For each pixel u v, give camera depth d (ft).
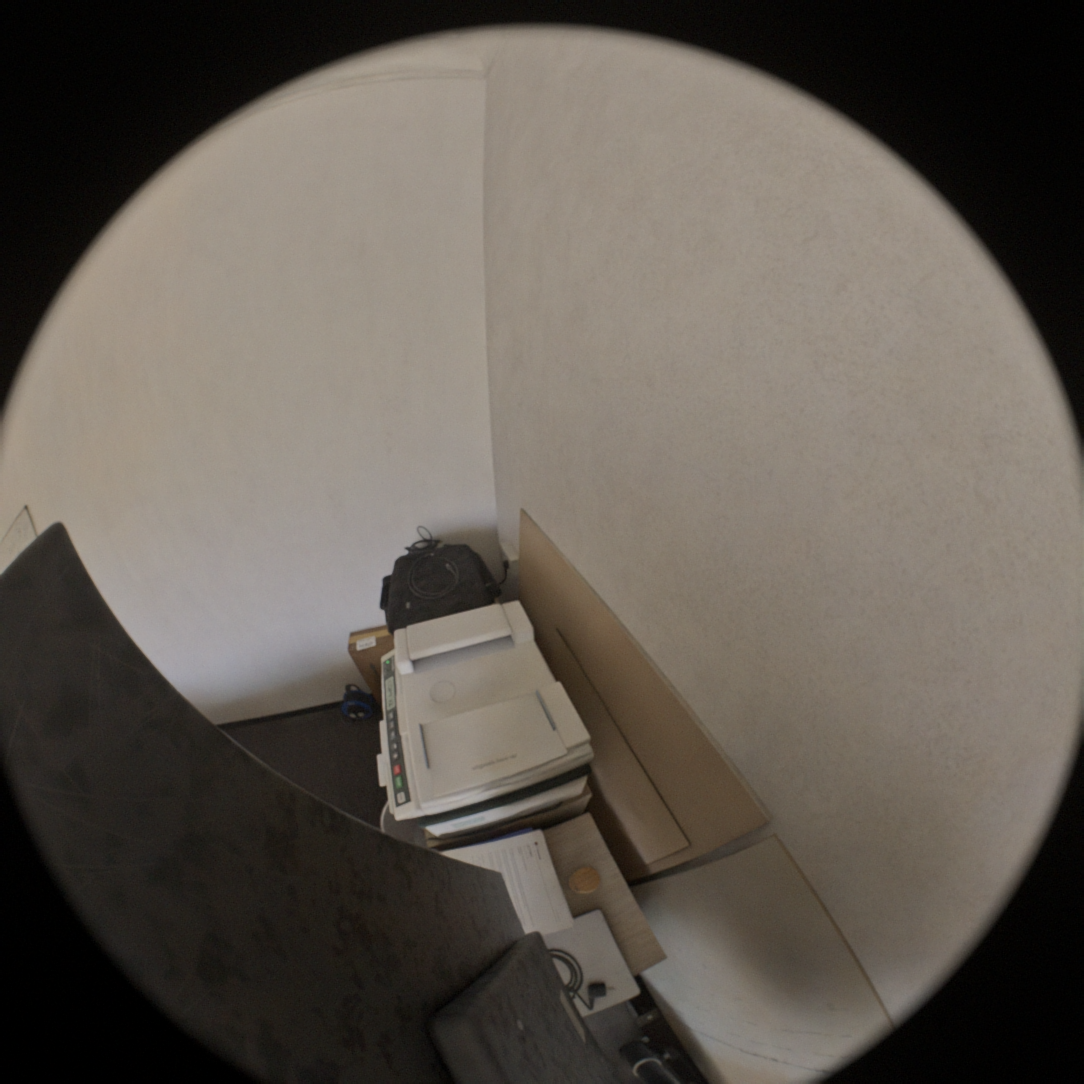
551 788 1.843
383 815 3.362
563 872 1.933
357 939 0.248
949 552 0.353
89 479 1.466
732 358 0.820
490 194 1.873
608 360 1.458
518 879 1.543
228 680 4.490
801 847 0.818
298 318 2.297
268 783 0.285
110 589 2.396
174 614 3.360
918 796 0.387
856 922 0.409
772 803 1.010
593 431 1.819
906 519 0.462
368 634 5.004
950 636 0.365
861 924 0.380
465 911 0.679
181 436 2.276
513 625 2.398
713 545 1.196
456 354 3.358
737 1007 0.741
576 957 1.323
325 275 2.105
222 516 3.152
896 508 0.484
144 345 1.218
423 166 1.501
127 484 2.017
